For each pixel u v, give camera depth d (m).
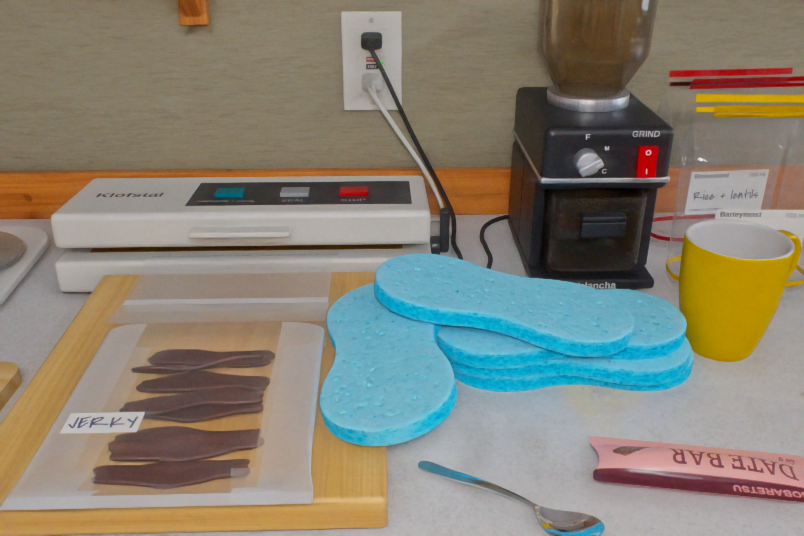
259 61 0.932
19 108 0.947
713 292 0.663
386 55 0.929
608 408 0.638
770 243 0.698
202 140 0.972
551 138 0.742
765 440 0.601
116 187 0.857
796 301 0.802
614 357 0.646
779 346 0.724
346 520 0.508
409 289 0.655
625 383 0.640
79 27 0.908
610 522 0.524
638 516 0.529
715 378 0.677
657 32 0.932
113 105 0.949
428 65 0.941
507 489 0.552
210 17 0.908
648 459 0.551
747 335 0.677
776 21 0.931
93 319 0.706
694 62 0.950
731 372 0.685
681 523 0.523
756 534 0.515
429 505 0.538
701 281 0.668
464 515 0.529
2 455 0.539
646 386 0.655
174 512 0.500
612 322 0.640
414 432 0.536
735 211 0.766
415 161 0.993
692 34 0.935
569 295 0.674
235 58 0.929
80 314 0.714
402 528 0.519
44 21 0.904
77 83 0.936
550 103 0.815
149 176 0.971
